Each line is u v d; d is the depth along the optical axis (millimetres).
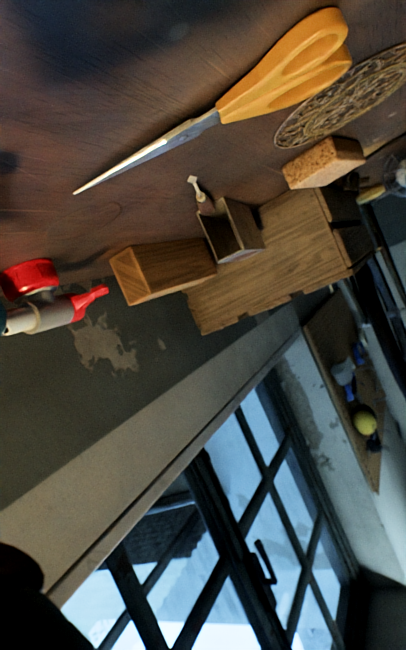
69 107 196
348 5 214
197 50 196
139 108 223
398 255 2275
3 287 407
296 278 652
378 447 1613
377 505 1561
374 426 1543
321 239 619
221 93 246
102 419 564
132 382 641
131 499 561
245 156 380
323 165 439
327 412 1540
